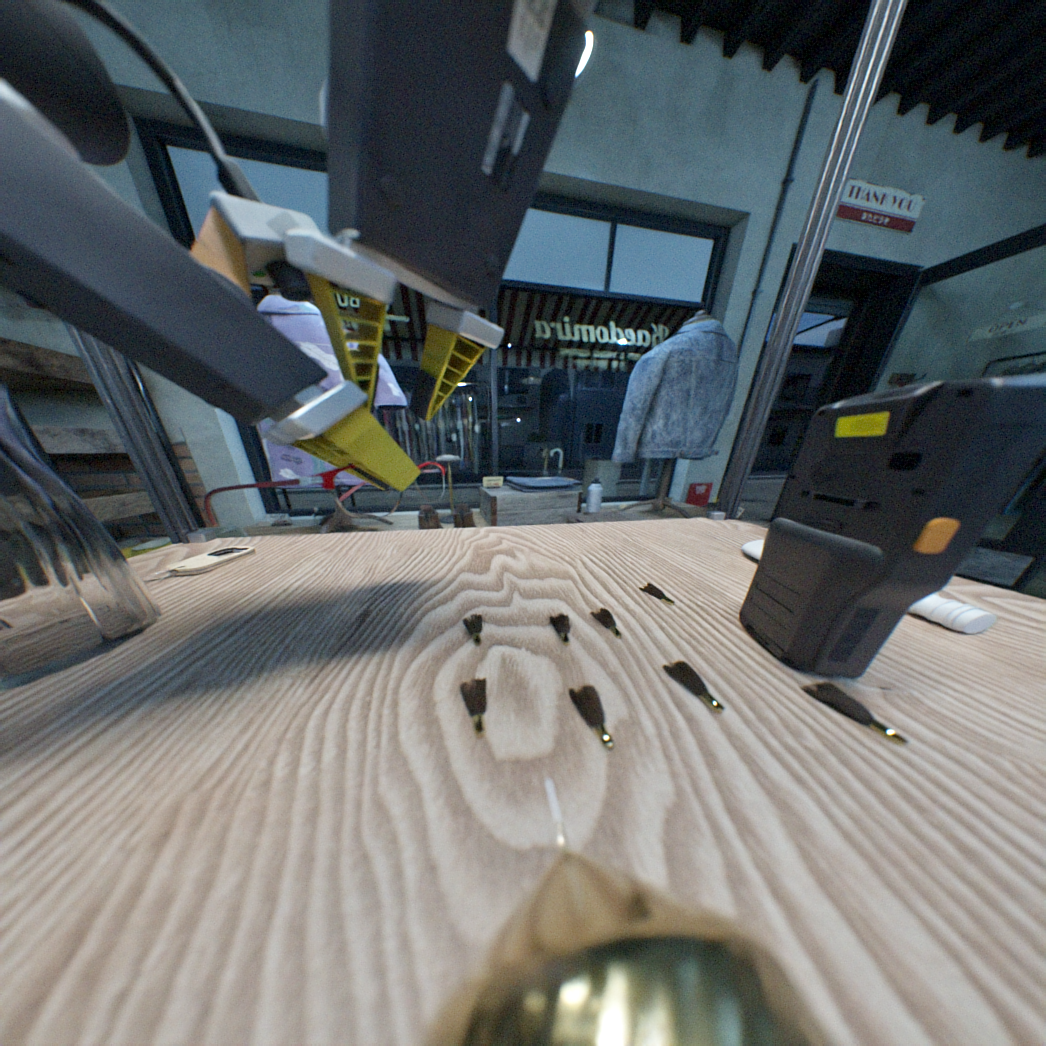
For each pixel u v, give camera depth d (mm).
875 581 112
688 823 85
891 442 109
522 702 125
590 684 132
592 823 85
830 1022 55
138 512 969
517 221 104
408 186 82
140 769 100
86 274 68
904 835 82
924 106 1209
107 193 69
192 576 253
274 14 797
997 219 1466
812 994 58
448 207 90
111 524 1176
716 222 1276
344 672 143
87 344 266
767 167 1174
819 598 129
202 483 1188
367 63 63
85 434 842
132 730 114
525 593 221
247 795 92
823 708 122
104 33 754
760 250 1287
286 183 999
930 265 1485
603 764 101
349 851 79
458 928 66
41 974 61
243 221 96
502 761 102
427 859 77
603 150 1048
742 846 80
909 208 1349
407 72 67
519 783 95
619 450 1195
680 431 1080
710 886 72
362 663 149
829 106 1140
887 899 70
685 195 1152
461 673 142
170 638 169
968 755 103
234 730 113
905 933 65
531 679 138
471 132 80
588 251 1257
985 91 1165
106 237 70
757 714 119
